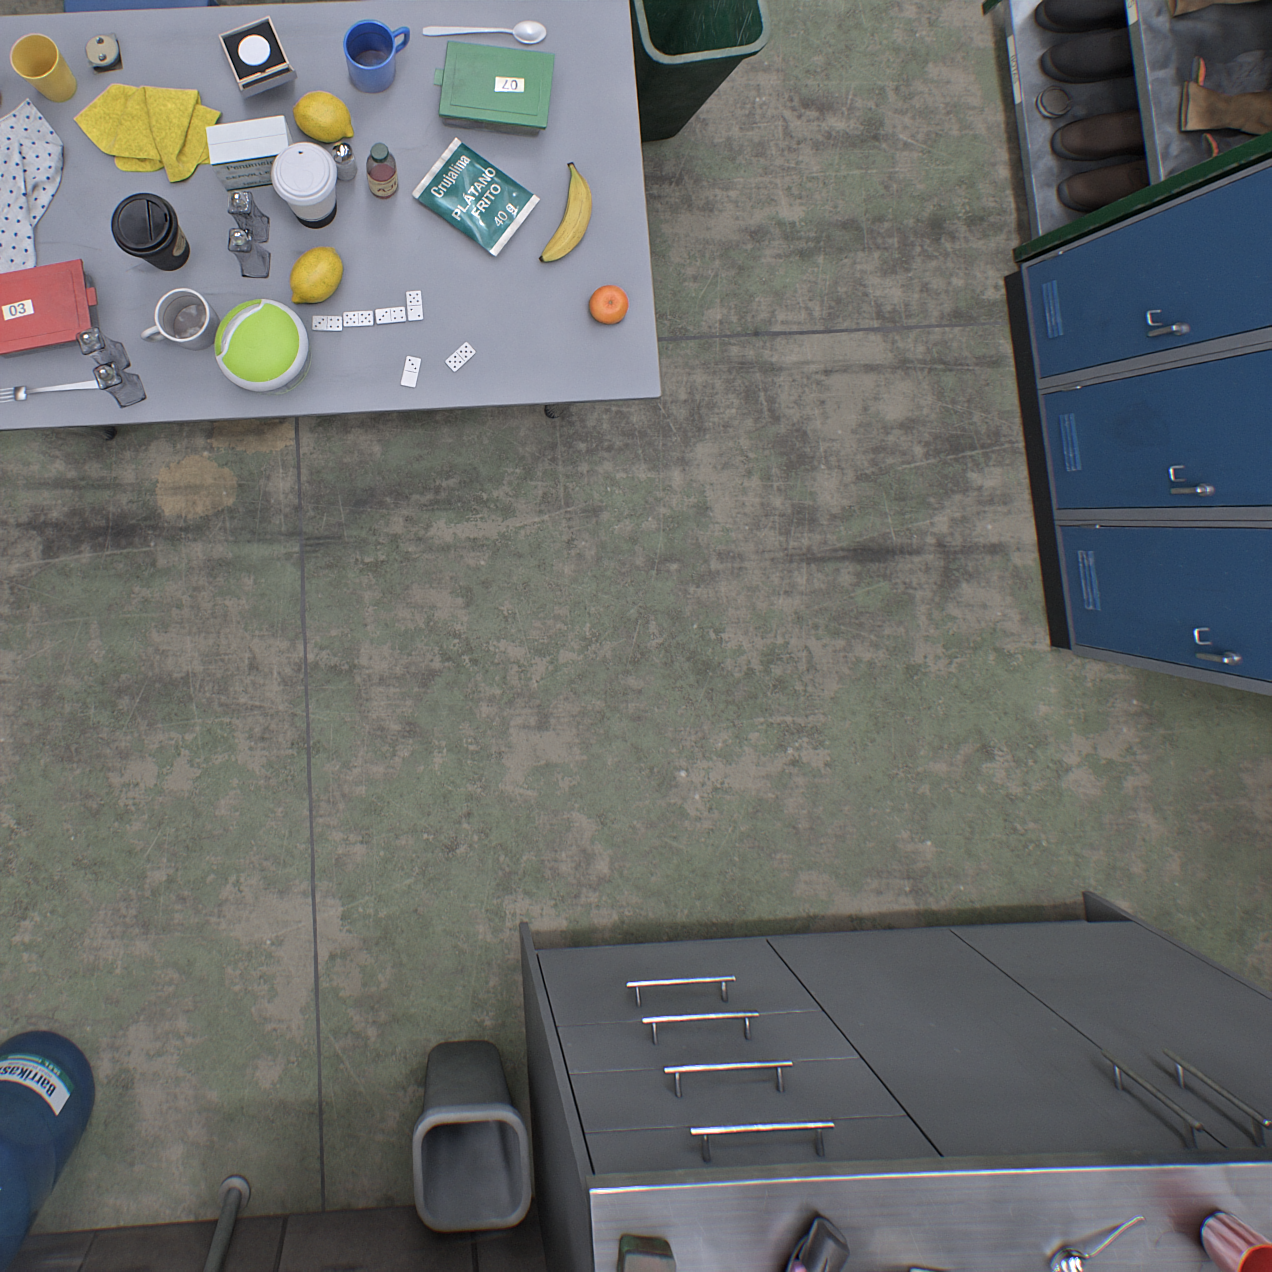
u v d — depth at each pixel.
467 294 1.508
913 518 2.212
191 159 1.524
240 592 2.174
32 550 2.180
